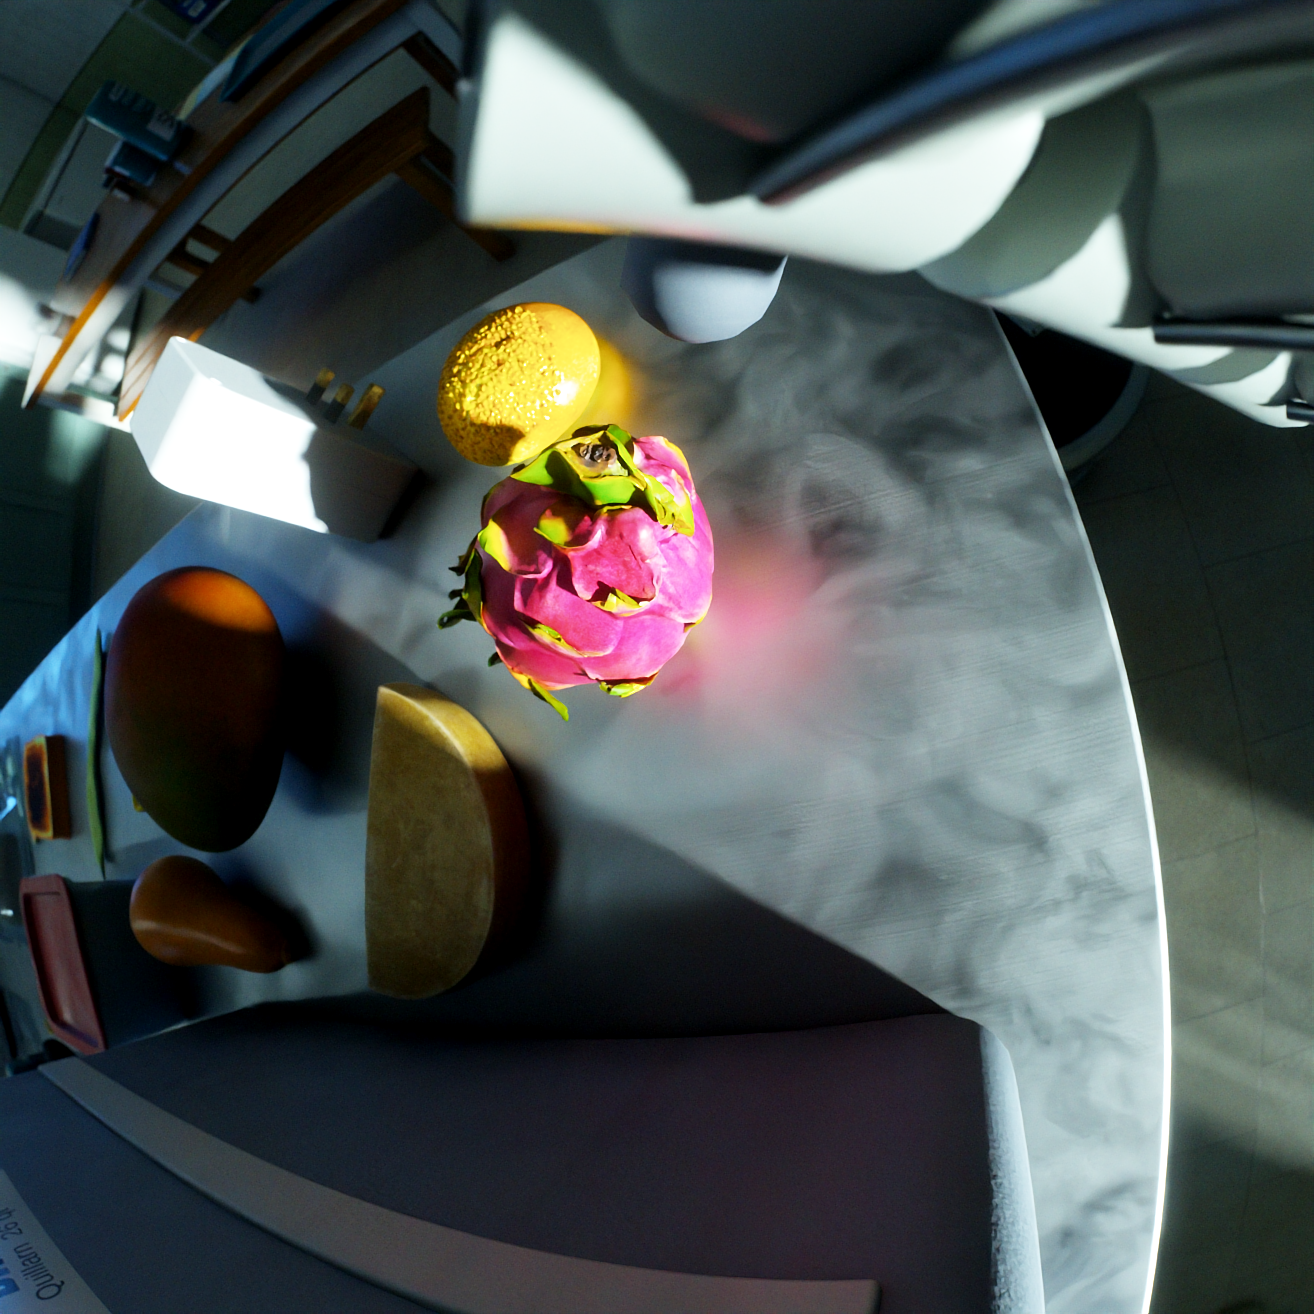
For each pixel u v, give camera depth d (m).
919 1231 0.092
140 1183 0.118
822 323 0.224
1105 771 0.182
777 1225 0.105
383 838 0.252
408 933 0.248
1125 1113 0.166
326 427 0.237
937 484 0.207
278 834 0.324
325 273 1.747
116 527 2.258
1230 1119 0.746
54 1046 0.467
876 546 0.214
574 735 0.254
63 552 2.150
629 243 0.087
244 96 0.850
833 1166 0.122
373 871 0.254
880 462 0.215
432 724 0.244
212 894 0.308
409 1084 0.208
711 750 0.233
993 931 0.193
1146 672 0.897
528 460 0.269
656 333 0.250
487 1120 0.175
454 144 1.576
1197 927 0.829
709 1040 0.217
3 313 1.703
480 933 0.236
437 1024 0.276
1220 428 0.840
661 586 0.161
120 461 2.319
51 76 1.849
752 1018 0.222
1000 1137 0.125
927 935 0.201
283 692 0.287
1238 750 0.823
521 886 0.247
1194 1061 0.798
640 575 0.154
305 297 1.776
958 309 0.204
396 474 0.275
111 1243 0.087
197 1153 0.139
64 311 1.184
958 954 0.196
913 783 0.206
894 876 0.207
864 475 0.217
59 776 0.475
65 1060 0.205
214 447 0.195
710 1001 0.228
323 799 0.309
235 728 0.253
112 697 0.239
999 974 0.190
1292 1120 0.686
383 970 0.254
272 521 0.339
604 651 0.175
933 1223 0.093
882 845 0.209
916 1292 0.075
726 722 0.231
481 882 0.235
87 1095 0.169
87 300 1.069
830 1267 0.088
